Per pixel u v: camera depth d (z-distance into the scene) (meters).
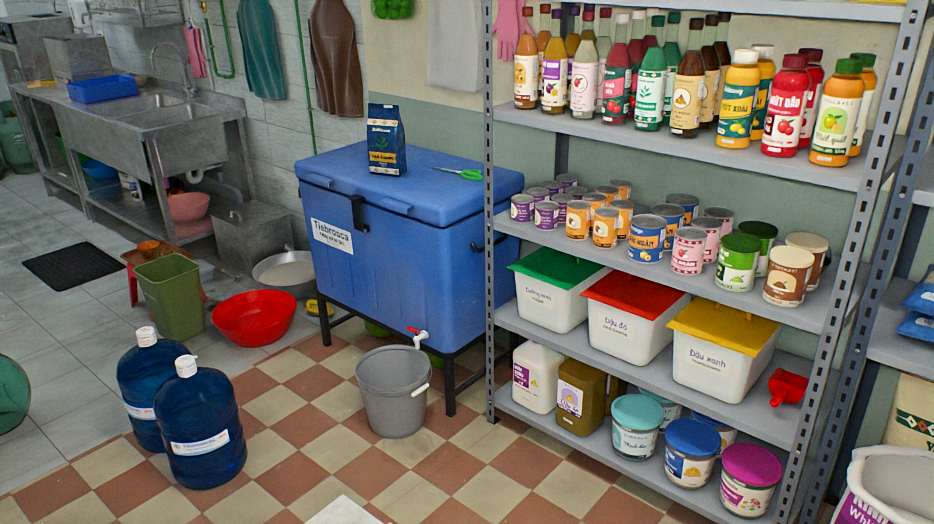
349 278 2.820
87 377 3.007
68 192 5.175
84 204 4.608
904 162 1.403
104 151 3.941
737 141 1.678
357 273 2.773
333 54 3.124
